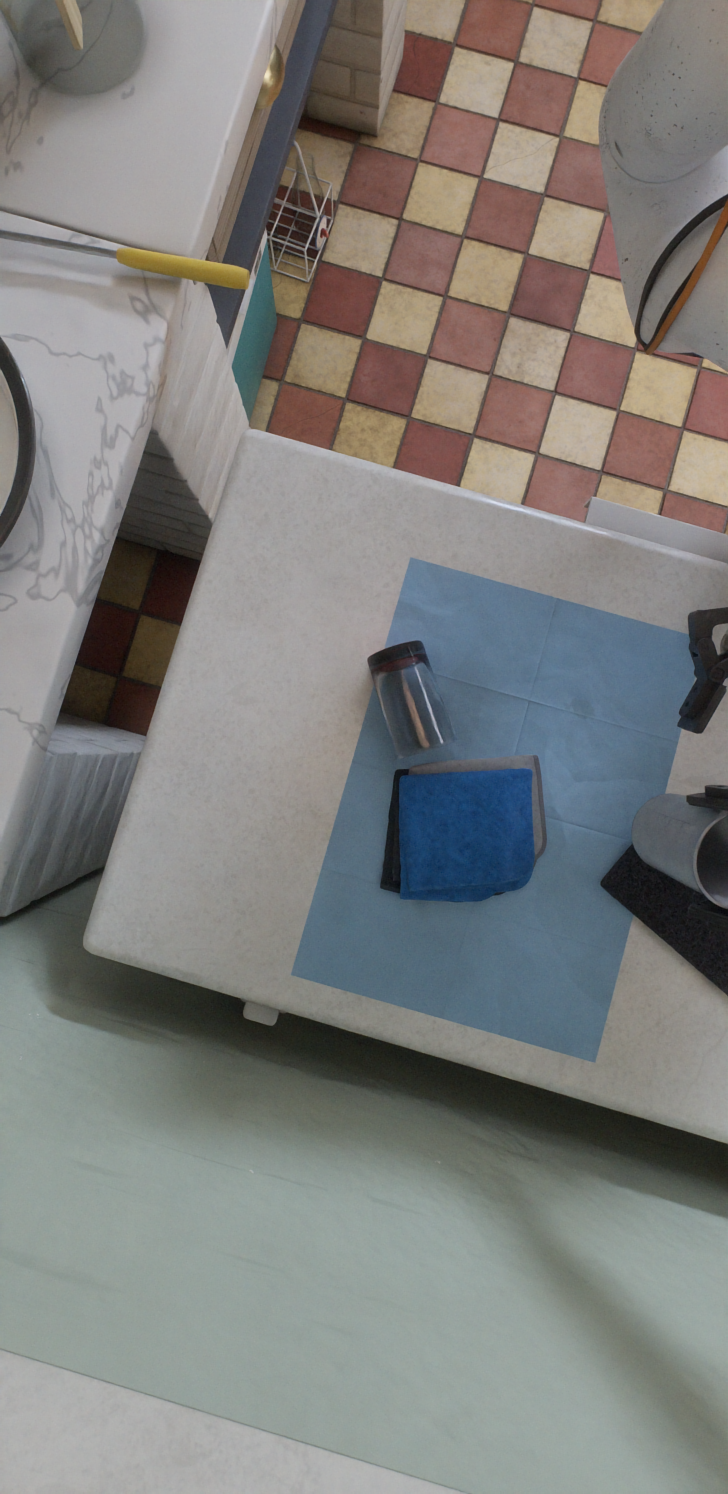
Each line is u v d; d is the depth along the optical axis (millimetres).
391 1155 576
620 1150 702
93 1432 302
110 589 1494
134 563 1497
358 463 642
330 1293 414
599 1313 463
